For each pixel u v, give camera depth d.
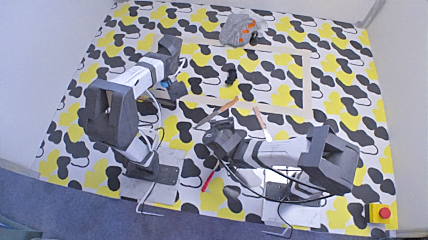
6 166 0.688
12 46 0.671
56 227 1.479
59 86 0.944
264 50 1.065
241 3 1.173
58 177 0.822
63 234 1.461
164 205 0.779
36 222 1.490
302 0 1.090
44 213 1.519
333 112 0.921
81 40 1.036
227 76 1.005
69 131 0.904
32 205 1.541
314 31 1.119
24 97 0.766
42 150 0.870
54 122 0.923
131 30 1.141
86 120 0.450
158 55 0.606
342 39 1.097
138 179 0.808
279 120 0.909
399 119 0.815
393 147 0.831
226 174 0.821
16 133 0.749
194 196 0.790
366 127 0.890
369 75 1.001
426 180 0.632
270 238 1.448
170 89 0.696
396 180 0.783
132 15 1.192
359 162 0.829
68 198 1.568
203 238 1.456
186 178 0.817
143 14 1.193
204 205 0.777
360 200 0.770
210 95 0.964
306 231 1.459
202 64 1.036
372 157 0.836
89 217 1.513
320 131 0.414
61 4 0.858
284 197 0.713
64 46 0.931
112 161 0.848
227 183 0.807
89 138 0.889
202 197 0.788
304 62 1.032
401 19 0.829
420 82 0.712
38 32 0.774
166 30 1.134
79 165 0.842
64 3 0.873
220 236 1.460
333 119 0.907
